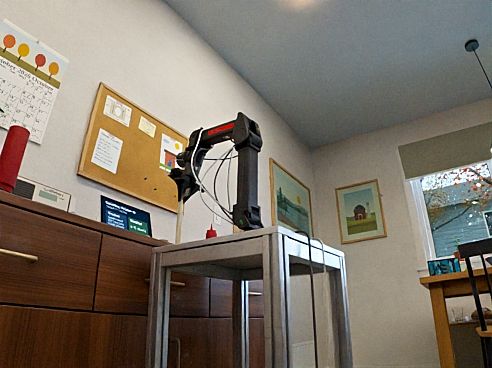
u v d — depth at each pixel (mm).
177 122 1868
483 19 2086
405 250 2915
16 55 1085
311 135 3629
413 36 2285
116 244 825
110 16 1566
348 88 2880
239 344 1005
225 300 1159
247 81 2800
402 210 3065
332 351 2926
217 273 1003
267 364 565
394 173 3239
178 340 875
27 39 1135
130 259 852
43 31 1209
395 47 2399
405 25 2194
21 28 1123
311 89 2902
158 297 789
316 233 3404
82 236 744
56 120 1196
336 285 906
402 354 2591
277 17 2172
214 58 2419
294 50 2465
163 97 1808
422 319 2613
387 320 2771
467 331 2117
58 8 1292
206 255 746
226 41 2374
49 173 1126
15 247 600
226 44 2401
